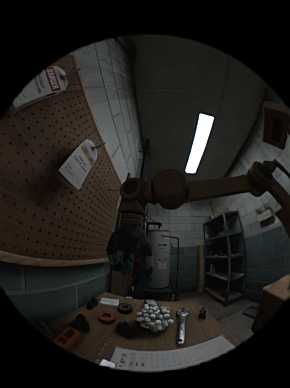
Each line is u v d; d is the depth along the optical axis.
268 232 0.566
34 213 0.097
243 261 0.923
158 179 0.212
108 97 0.276
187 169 1.760
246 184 0.187
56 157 0.140
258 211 0.786
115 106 0.376
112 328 0.097
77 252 0.214
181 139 1.248
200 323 0.104
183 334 0.073
